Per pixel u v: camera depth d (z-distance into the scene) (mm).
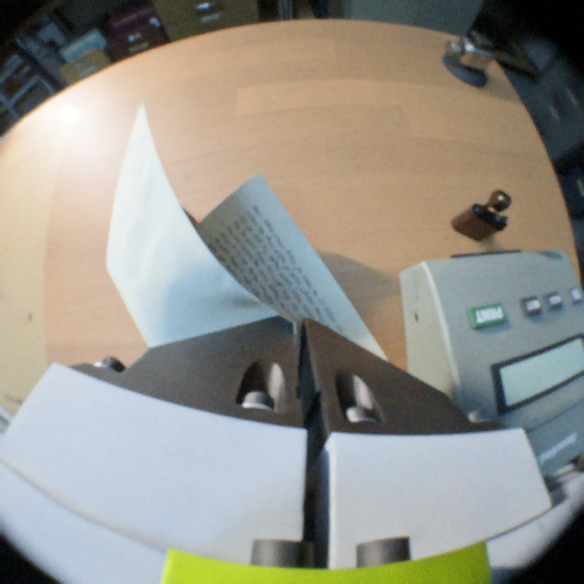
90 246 258
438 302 162
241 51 270
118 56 1072
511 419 121
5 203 282
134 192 124
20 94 1088
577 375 119
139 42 1022
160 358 51
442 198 237
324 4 901
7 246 273
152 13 918
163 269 106
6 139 302
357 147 247
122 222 152
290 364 61
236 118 259
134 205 124
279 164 251
